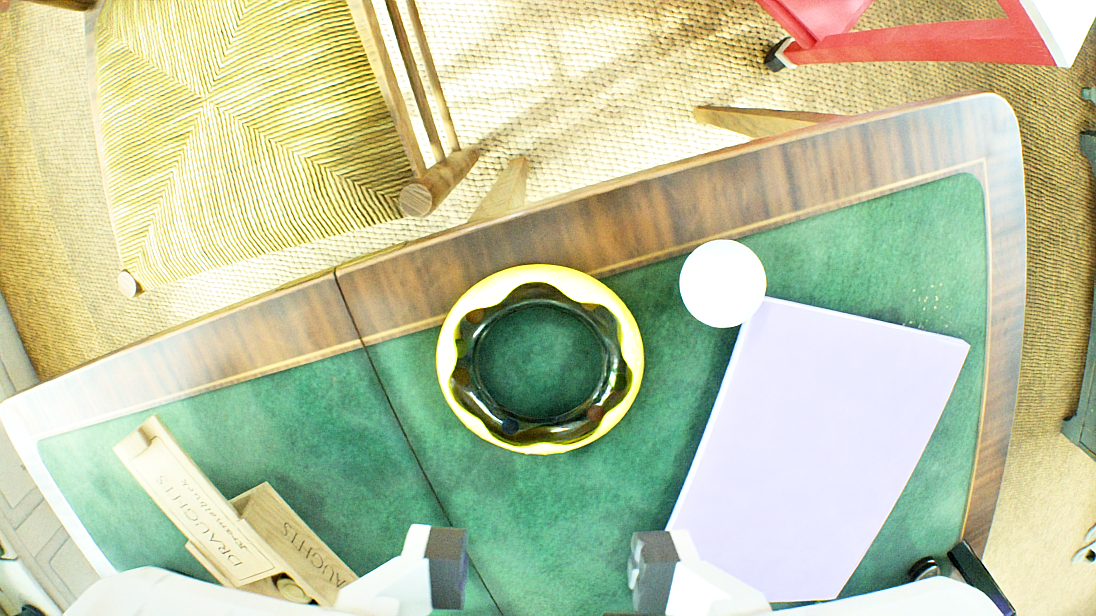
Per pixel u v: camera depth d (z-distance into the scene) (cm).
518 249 29.4
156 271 58.6
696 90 94.5
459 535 13.9
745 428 31.7
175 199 55.1
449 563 12.8
